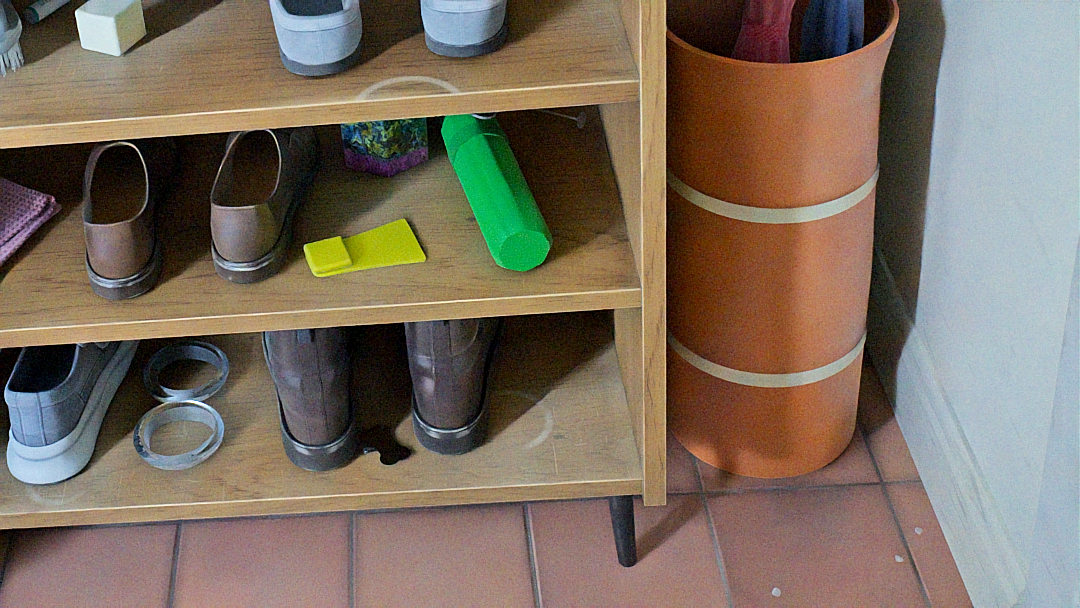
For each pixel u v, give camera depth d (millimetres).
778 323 1422
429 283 1305
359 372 1519
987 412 1347
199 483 1418
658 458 1354
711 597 1414
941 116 1405
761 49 1306
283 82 1230
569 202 1377
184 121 1209
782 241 1381
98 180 1464
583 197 1381
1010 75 1230
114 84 1255
